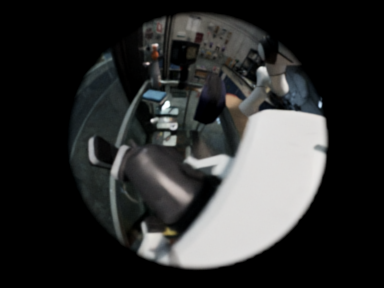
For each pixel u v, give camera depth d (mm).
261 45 100
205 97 193
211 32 919
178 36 977
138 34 142
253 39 875
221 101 198
